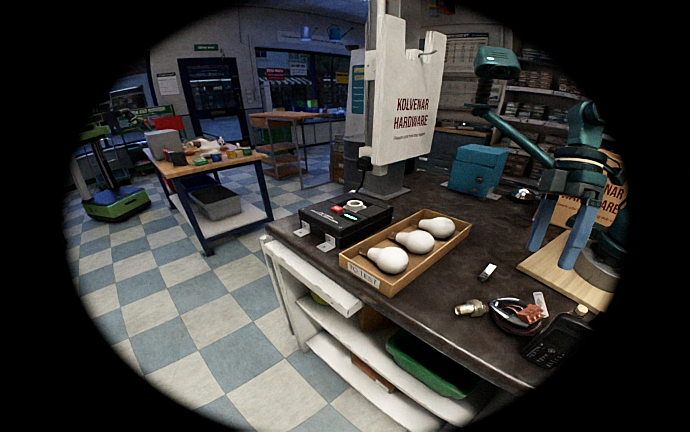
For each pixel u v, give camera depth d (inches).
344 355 37.49
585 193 9.95
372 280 16.24
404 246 20.85
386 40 18.02
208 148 69.43
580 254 16.41
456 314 14.39
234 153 61.28
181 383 34.72
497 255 19.71
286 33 169.79
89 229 81.14
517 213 26.71
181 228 82.48
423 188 33.73
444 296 15.79
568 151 10.64
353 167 97.84
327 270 18.84
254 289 56.66
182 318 47.95
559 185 11.06
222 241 75.24
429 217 24.79
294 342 44.00
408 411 28.92
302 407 32.92
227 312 50.13
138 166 140.82
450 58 84.45
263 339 44.40
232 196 80.11
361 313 26.66
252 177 132.54
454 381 21.76
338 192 111.90
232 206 76.00
